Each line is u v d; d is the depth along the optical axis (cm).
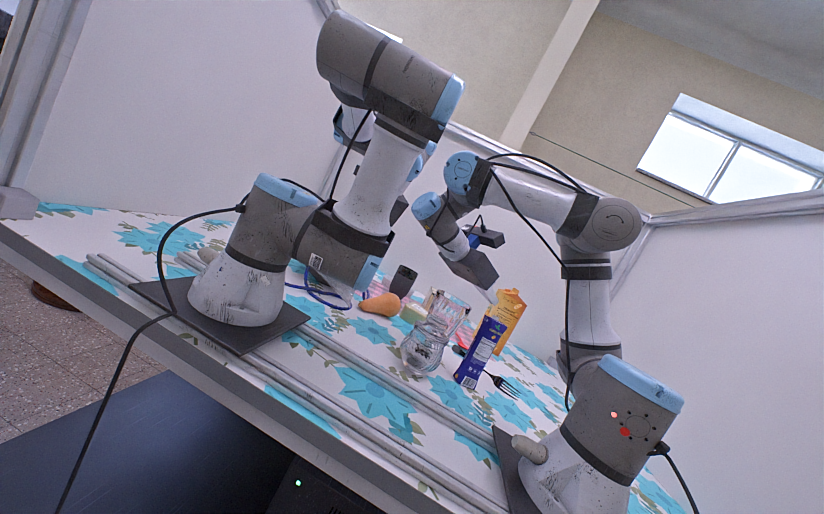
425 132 34.0
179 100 62.1
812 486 45.2
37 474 60.3
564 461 36.2
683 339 78.5
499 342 96.0
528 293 124.9
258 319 41.9
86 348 116.2
